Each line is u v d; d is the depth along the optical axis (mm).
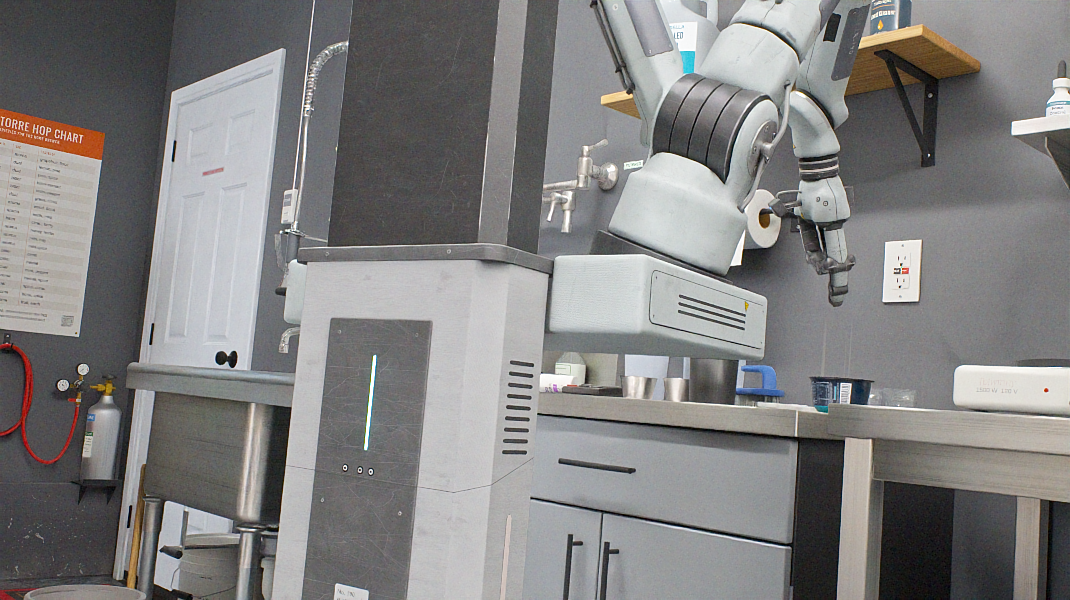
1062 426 1094
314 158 3588
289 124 3755
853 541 1280
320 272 1122
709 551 1536
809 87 1526
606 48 2581
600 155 2547
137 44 4578
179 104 4509
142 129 4587
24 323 4236
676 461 1603
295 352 3512
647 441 1651
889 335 1921
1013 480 1152
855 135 2029
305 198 3598
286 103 3793
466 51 1066
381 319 1059
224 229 4039
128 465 4380
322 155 3550
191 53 4500
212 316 4017
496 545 997
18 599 3777
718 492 1537
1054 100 1569
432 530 989
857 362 1962
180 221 4367
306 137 2816
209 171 4207
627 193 1185
